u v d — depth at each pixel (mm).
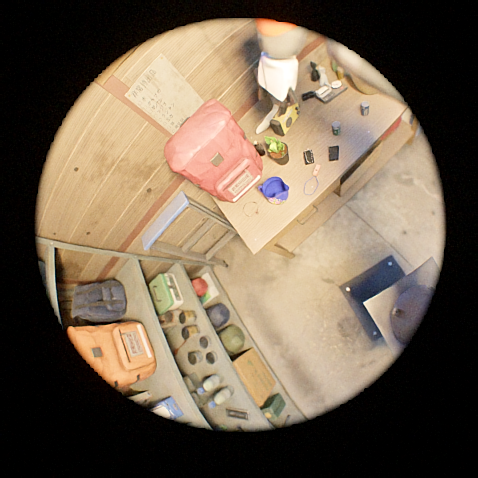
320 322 1294
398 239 1179
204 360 1126
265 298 1539
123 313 984
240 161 744
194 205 1091
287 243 1390
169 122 761
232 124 621
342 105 796
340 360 1157
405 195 1214
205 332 1176
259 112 983
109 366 620
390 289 612
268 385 1145
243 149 720
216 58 669
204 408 1030
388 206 1259
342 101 800
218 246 1503
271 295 1521
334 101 821
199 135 607
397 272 1125
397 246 1172
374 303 627
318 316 1312
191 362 1097
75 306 795
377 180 1337
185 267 1762
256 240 840
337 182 807
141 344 776
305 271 1442
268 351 1411
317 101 866
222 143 634
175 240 1382
